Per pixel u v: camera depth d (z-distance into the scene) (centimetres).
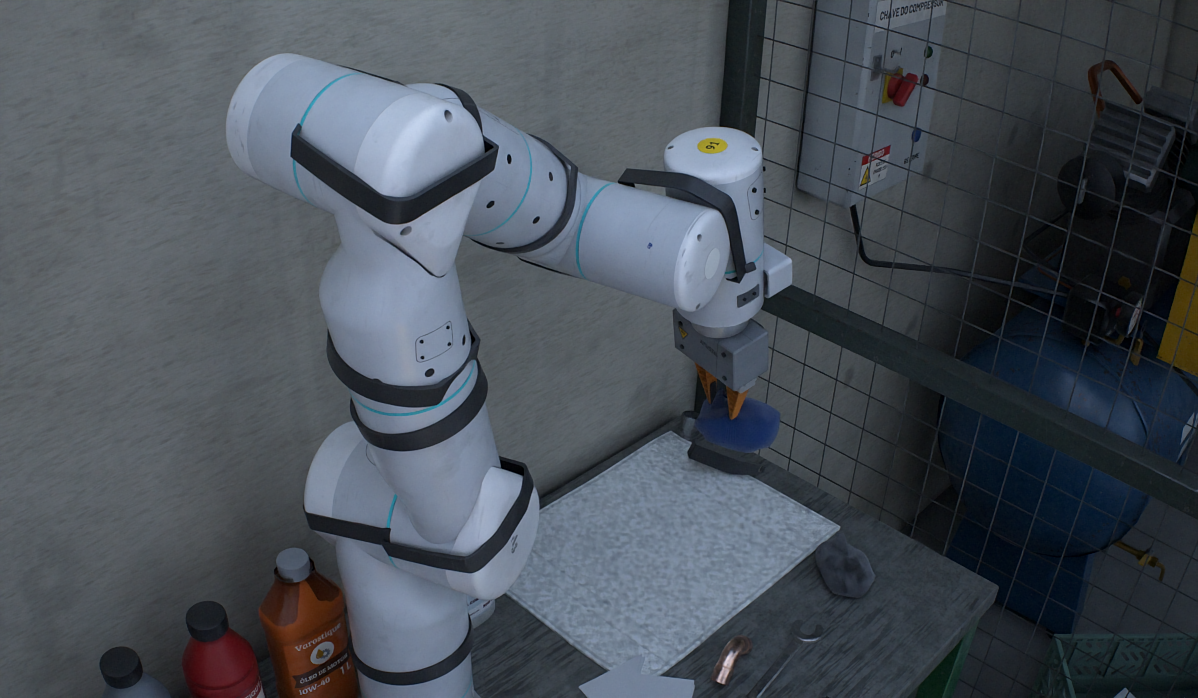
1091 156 194.4
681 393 185.1
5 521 100.5
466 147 73.3
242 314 114.6
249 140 75.3
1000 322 292.8
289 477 128.5
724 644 141.4
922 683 161.4
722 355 120.7
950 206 237.8
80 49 88.8
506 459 102.3
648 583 150.3
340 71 74.9
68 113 90.5
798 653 140.2
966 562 273.5
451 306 81.0
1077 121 283.0
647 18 142.8
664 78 150.2
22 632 106.3
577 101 139.6
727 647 135.4
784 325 202.1
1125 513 220.0
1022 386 223.4
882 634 143.3
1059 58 256.7
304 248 117.4
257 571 130.2
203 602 110.5
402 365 80.7
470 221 90.9
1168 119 226.6
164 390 110.6
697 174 106.0
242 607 130.4
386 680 109.3
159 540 117.1
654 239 102.8
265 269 114.6
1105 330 211.5
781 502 166.0
